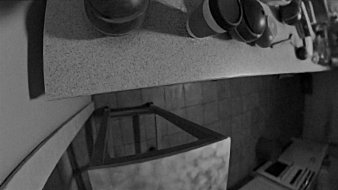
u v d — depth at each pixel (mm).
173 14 269
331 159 1869
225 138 398
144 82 254
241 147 1705
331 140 2024
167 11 264
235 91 1590
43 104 257
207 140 402
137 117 1152
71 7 191
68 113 439
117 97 1080
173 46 273
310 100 2619
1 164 83
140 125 1166
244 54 358
